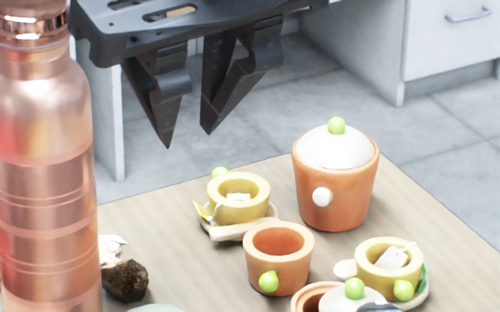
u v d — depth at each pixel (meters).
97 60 0.669
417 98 3.185
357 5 3.188
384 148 2.982
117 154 2.806
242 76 0.740
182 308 1.025
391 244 1.041
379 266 1.033
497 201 2.804
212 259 1.081
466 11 3.083
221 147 2.974
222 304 1.030
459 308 1.031
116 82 2.718
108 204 1.147
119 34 0.657
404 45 3.052
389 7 3.064
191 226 1.121
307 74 3.280
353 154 1.078
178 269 1.068
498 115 3.121
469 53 3.154
